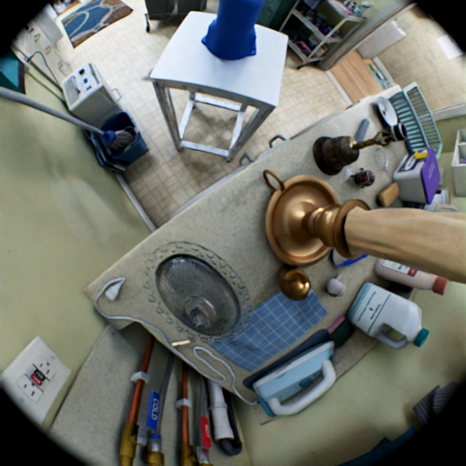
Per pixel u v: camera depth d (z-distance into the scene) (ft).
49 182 1.193
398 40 2.853
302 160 1.239
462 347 0.409
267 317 1.297
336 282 1.244
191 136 3.911
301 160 1.237
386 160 1.429
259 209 1.210
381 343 1.208
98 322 0.982
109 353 0.826
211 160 4.050
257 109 1.798
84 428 0.256
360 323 1.260
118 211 2.591
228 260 1.202
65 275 0.943
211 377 1.276
